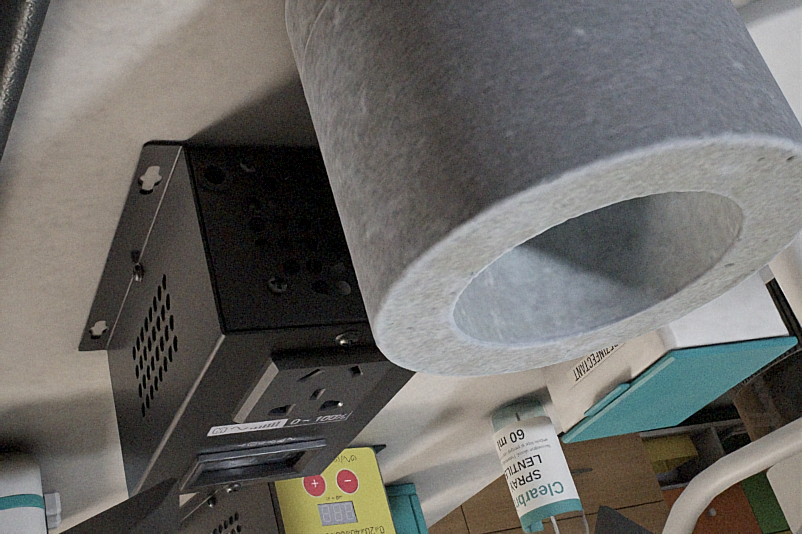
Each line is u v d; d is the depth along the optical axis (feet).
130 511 0.509
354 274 0.930
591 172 0.570
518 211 0.588
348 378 0.969
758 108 0.607
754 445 1.127
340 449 1.213
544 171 0.570
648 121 0.573
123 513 0.505
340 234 0.949
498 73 0.604
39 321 1.155
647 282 0.806
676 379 1.542
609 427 1.692
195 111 0.898
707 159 0.596
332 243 0.950
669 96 0.584
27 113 0.839
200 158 0.930
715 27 0.637
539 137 0.579
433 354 0.756
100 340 1.231
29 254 1.027
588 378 1.629
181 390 0.957
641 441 11.425
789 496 2.756
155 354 1.042
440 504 2.556
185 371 0.942
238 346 0.869
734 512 11.974
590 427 1.657
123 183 0.964
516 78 0.599
